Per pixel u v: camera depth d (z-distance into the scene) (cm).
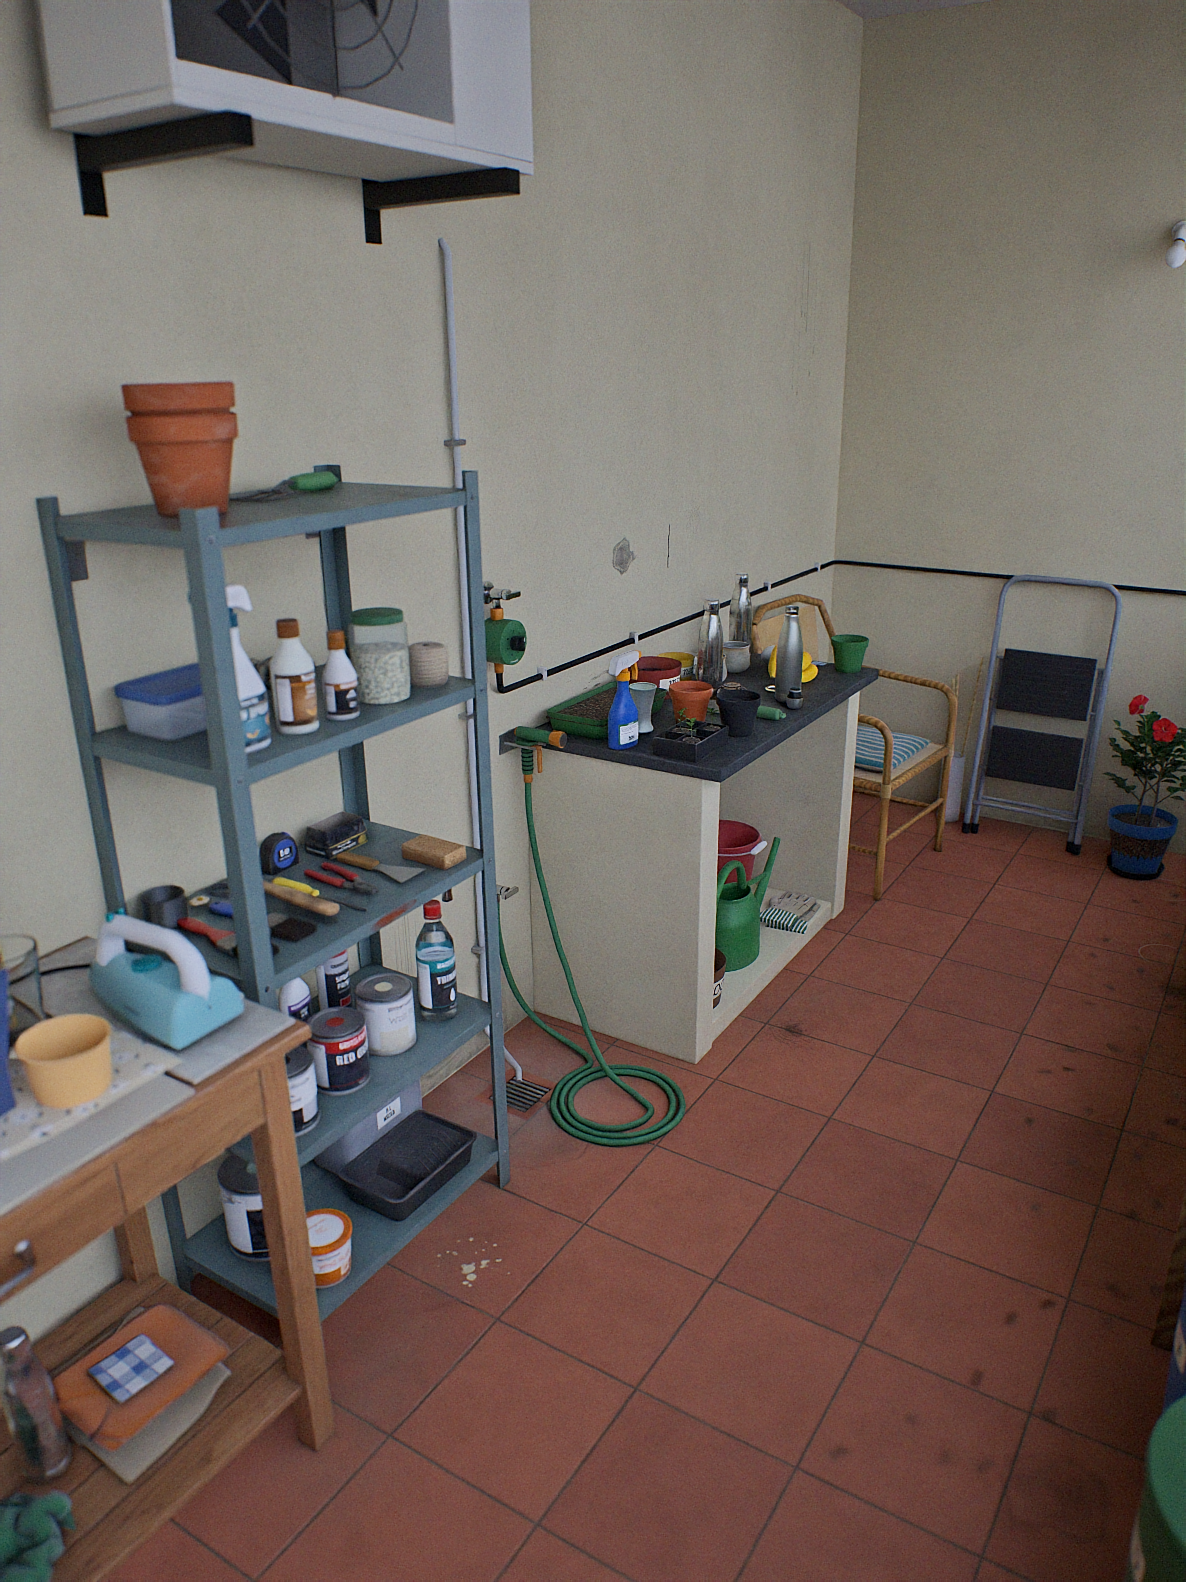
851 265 406.6
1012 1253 226.2
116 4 139.9
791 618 300.1
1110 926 356.8
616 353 289.8
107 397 173.4
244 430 196.5
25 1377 157.4
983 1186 245.0
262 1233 210.7
